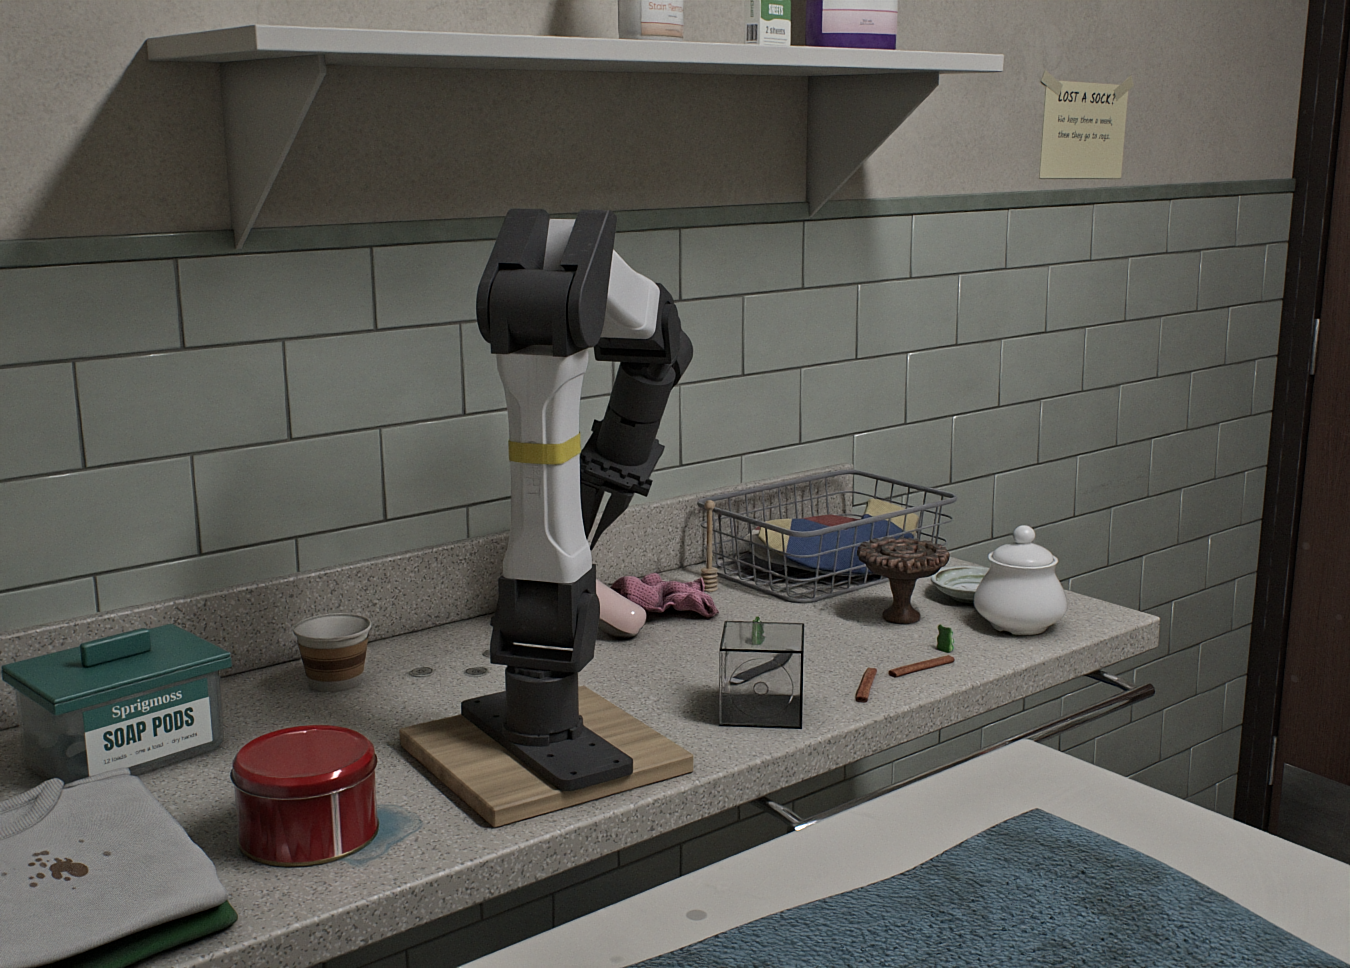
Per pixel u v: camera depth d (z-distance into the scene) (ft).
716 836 6.481
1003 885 2.252
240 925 3.337
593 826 3.846
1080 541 7.808
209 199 4.567
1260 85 8.112
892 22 5.602
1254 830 2.455
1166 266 7.841
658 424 4.914
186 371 4.607
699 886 2.280
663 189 5.664
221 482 4.745
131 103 4.368
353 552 5.092
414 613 5.241
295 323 4.804
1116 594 8.115
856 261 6.372
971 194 6.749
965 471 7.099
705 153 5.761
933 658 4.935
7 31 4.122
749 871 2.325
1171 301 7.930
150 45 4.339
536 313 3.862
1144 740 8.581
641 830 3.956
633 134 5.528
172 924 3.226
